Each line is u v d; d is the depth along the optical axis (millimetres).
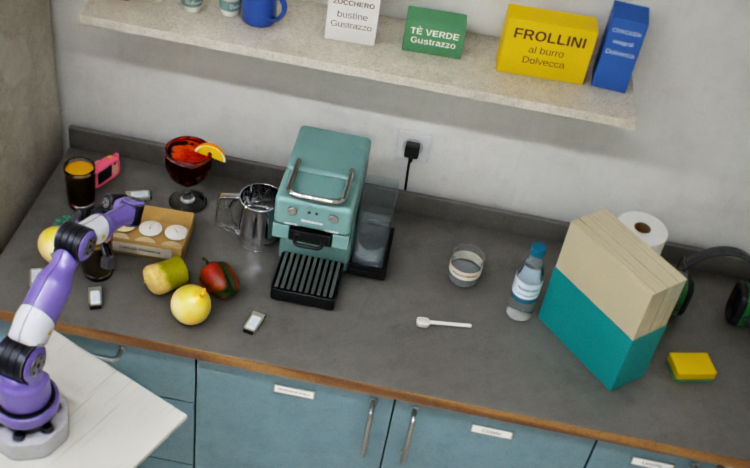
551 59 2174
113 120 2639
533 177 2553
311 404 2299
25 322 1805
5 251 2346
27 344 1809
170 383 2327
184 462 2517
